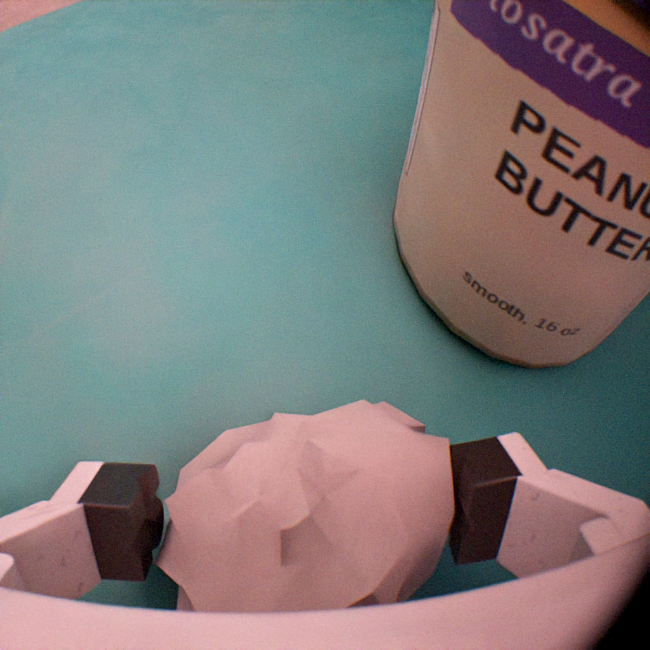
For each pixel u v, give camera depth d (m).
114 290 0.152
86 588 0.081
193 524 0.083
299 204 0.157
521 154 0.072
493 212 0.087
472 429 0.110
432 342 0.125
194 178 0.170
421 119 0.106
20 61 0.233
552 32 0.052
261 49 0.204
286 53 0.200
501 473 0.064
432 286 0.119
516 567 0.059
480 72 0.073
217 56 0.206
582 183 0.063
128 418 0.130
